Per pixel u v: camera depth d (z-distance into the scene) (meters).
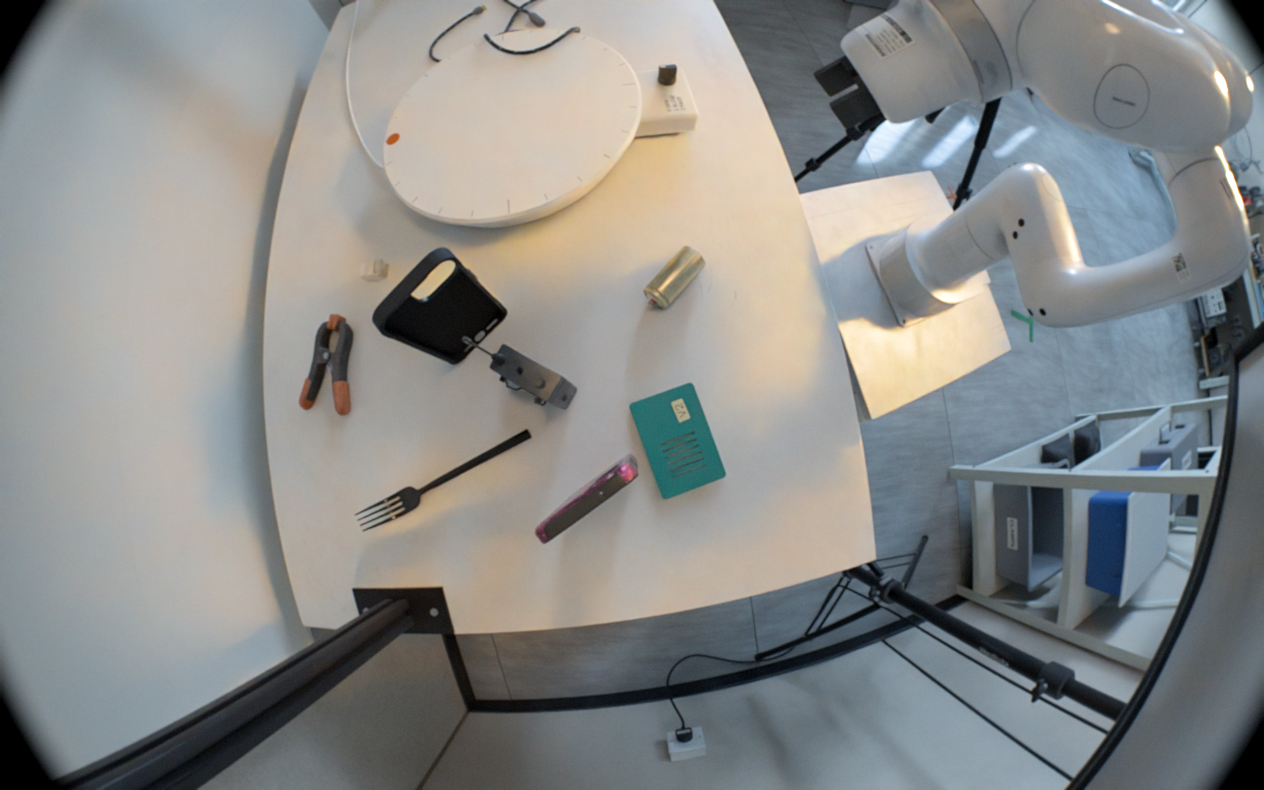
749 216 0.435
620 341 0.418
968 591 1.026
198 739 0.087
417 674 0.831
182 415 0.337
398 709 0.699
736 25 1.347
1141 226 1.312
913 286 0.472
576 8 0.479
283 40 0.459
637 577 0.391
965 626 0.492
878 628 1.078
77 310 0.168
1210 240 0.093
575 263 0.427
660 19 0.476
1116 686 0.338
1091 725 0.210
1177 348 1.219
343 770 0.446
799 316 0.422
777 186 0.441
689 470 0.404
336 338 0.417
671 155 0.444
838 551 0.394
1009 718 0.480
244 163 0.444
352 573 0.386
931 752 0.510
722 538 0.396
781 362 0.417
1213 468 0.258
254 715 0.139
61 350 0.146
